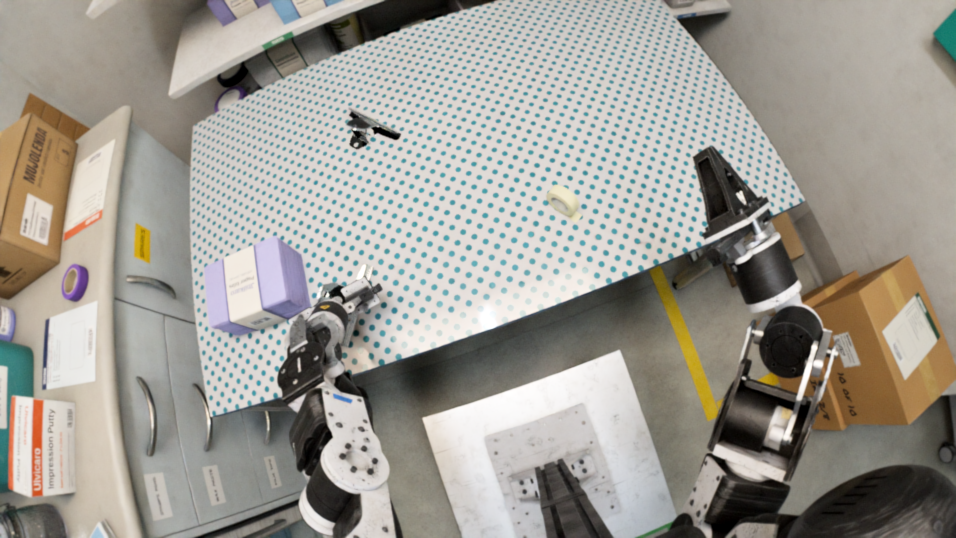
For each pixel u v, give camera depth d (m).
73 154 0.700
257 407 0.767
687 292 1.324
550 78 0.805
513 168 0.747
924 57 0.586
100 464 0.472
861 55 0.771
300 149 0.822
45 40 0.779
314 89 0.874
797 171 1.228
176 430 0.662
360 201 0.762
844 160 0.986
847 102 0.891
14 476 0.385
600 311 1.342
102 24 0.856
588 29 0.843
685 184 0.701
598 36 0.833
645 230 0.683
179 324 0.792
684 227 0.676
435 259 0.710
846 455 1.049
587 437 0.790
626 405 0.809
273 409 0.858
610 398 0.818
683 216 0.683
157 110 1.260
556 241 0.695
